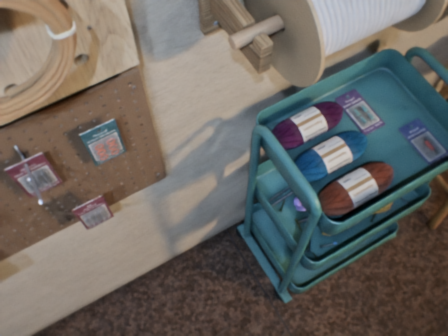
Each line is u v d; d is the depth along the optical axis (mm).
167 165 1159
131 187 1098
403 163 1131
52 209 997
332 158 1074
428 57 1120
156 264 1697
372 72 1250
